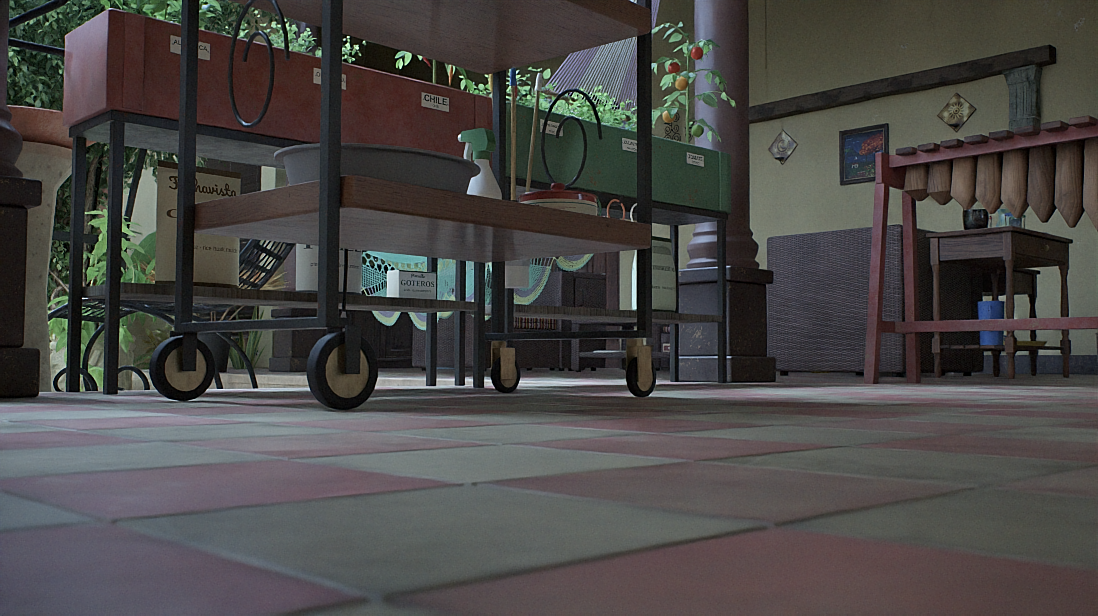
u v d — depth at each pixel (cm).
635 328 978.2
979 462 72.2
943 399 199.1
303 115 234.0
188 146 174.7
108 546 38.3
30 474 62.2
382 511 47.5
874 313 343.3
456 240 188.2
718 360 341.6
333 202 147.5
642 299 202.0
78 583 31.9
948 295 546.0
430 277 266.8
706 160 336.5
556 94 412.2
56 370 485.0
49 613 28.1
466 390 247.9
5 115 194.2
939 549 38.3
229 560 35.7
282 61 230.7
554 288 788.3
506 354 226.8
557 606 29.2
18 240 190.8
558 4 186.7
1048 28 718.2
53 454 75.3
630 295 984.3
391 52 1261.2
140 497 52.0
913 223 360.4
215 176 231.4
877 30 811.0
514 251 206.6
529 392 233.6
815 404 172.2
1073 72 705.2
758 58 890.1
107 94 203.9
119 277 205.0
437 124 260.4
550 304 790.6
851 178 820.7
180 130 175.4
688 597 30.3
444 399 188.6
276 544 38.9
